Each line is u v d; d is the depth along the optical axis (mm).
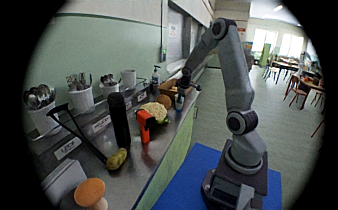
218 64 6733
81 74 610
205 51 494
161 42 1549
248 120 382
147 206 529
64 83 627
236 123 398
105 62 857
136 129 710
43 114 438
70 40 603
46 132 422
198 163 703
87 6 630
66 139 498
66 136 496
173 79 1318
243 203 322
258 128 2211
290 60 6071
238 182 379
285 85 4797
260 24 8157
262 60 7790
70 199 329
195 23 3584
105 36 806
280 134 2065
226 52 395
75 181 363
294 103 3257
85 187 297
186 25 2730
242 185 369
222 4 5487
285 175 1373
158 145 610
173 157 816
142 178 460
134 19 1024
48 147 430
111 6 782
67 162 362
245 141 393
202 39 471
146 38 1249
